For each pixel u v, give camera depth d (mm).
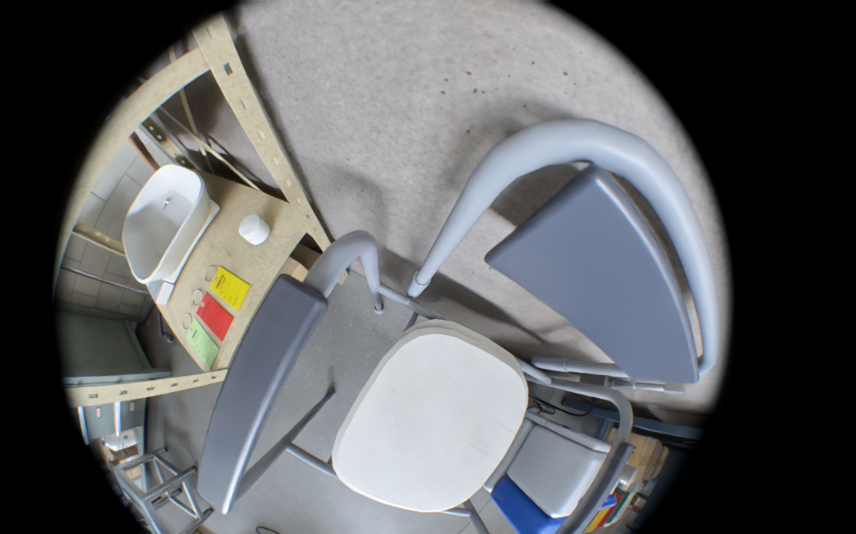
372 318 771
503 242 108
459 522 564
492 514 573
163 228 275
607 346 113
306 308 118
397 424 285
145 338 642
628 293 62
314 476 607
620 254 52
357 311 773
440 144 142
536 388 739
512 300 336
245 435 96
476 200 100
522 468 321
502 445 281
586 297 92
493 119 96
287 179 248
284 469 600
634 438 261
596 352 286
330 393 660
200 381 238
